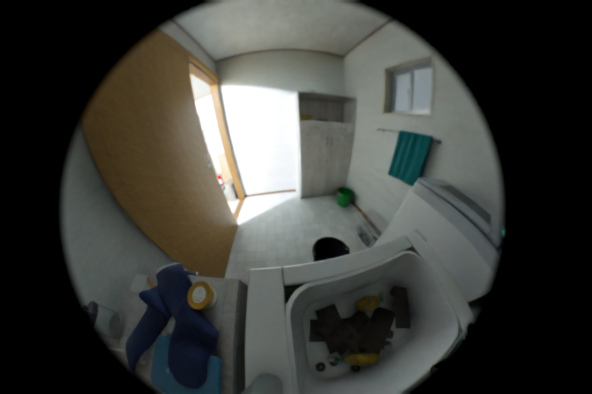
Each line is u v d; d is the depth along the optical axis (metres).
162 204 0.404
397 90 0.424
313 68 0.816
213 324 0.135
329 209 1.580
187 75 0.348
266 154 1.630
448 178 0.277
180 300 0.155
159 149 0.357
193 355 0.064
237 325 0.149
